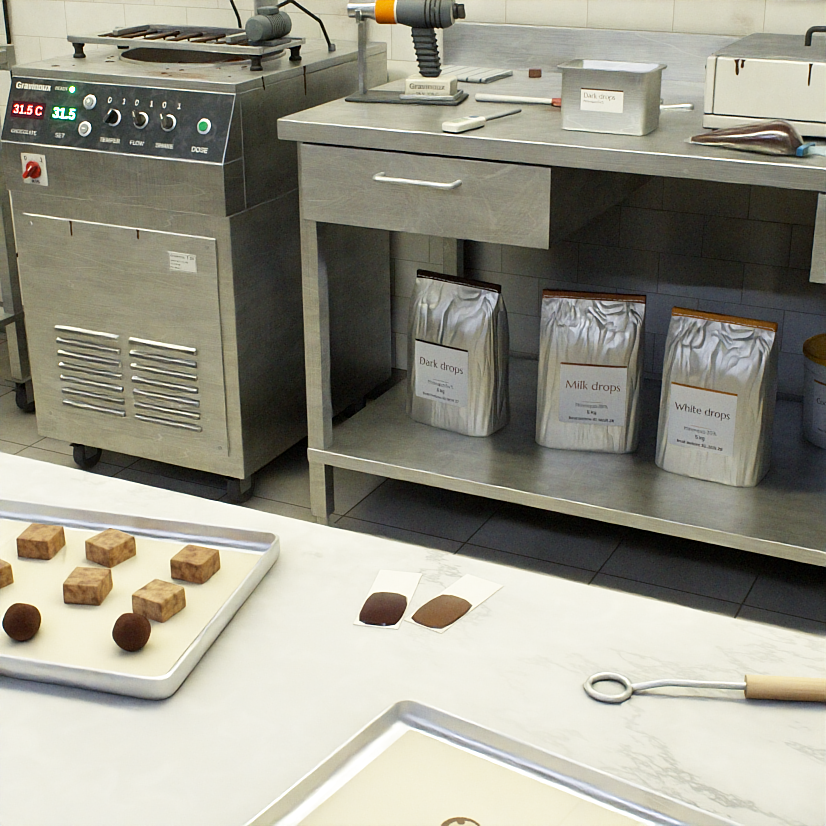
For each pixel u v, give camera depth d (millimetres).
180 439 3129
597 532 3068
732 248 3217
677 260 3285
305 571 1046
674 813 768
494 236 2610
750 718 868
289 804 780
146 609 974
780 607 2764
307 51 3235
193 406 3067
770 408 2783
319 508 3047
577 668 922
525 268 3469
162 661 925
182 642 947
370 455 2967
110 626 967
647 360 3404
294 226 3114
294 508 3189
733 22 3048
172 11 3681
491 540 3037
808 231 3126
